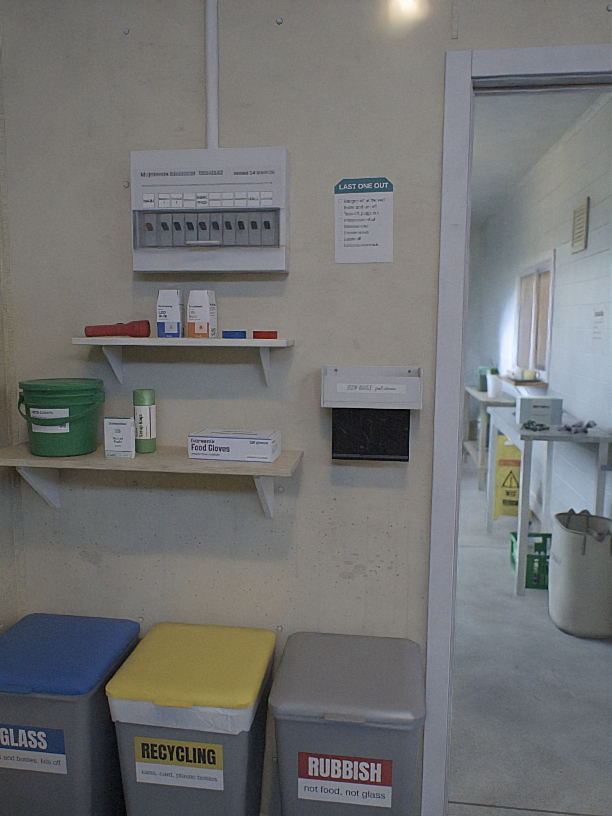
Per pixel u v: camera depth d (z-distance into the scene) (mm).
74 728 1542
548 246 4878
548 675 2712
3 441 1834
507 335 6469
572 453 4131
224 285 1743
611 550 2973
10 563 1882
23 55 1739
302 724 1459
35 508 1896
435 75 1609
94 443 1715
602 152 3670
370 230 1673
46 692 1522
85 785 1581
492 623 3185
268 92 1667
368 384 1628
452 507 1719
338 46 1631
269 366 1753
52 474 1831
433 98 1616
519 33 1572
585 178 3983
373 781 1461
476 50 1576
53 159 1762
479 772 2119
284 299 1726
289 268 1714
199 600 1863
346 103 1645
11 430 1867
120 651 1695
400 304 1688
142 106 1713
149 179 1658
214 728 1485
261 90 1669
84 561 1896
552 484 4606
